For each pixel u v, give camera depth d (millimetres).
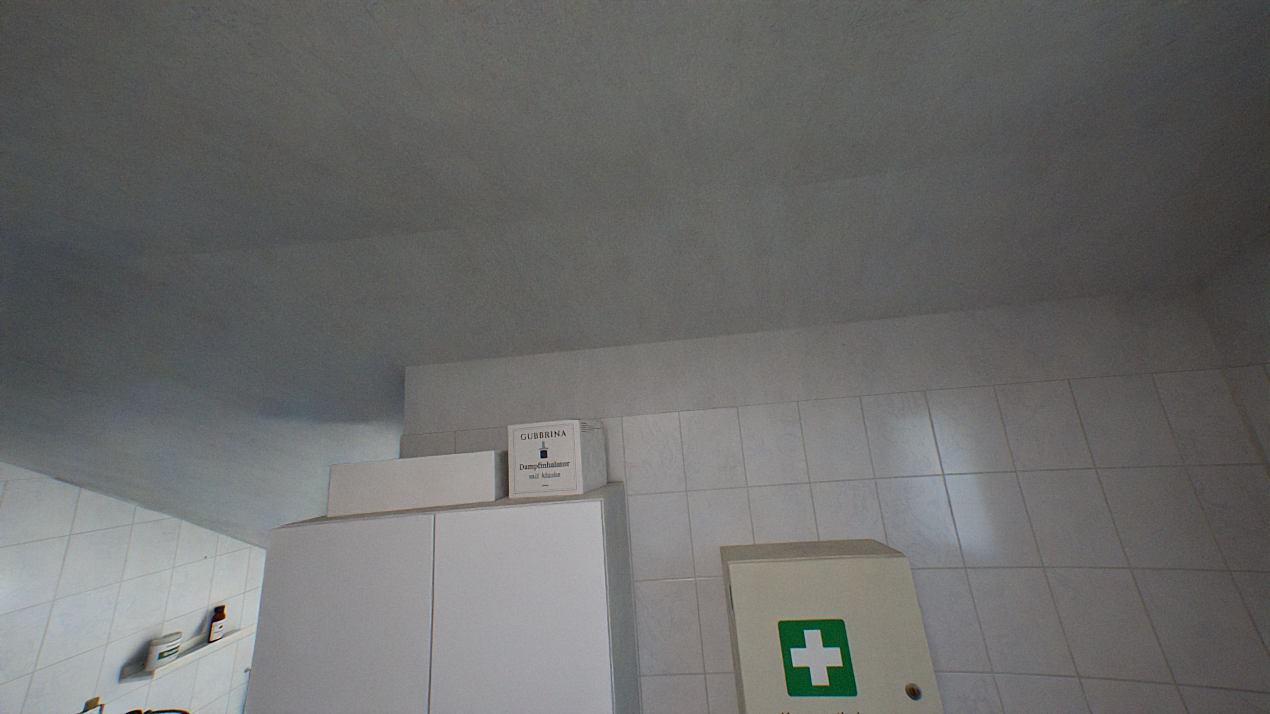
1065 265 993
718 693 990
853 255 950
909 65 582
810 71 572
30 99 566
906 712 825
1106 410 1019
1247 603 943
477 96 567
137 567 1788
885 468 1038
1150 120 762
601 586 707
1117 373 1036
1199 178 856
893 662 839
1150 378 1023
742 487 1060
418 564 741
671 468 1084
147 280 970
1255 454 984
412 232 880
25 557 1543
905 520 1015
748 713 846
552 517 734
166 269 948
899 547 1006
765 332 1127
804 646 856
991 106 675
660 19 486
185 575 1931
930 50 564
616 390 1137
